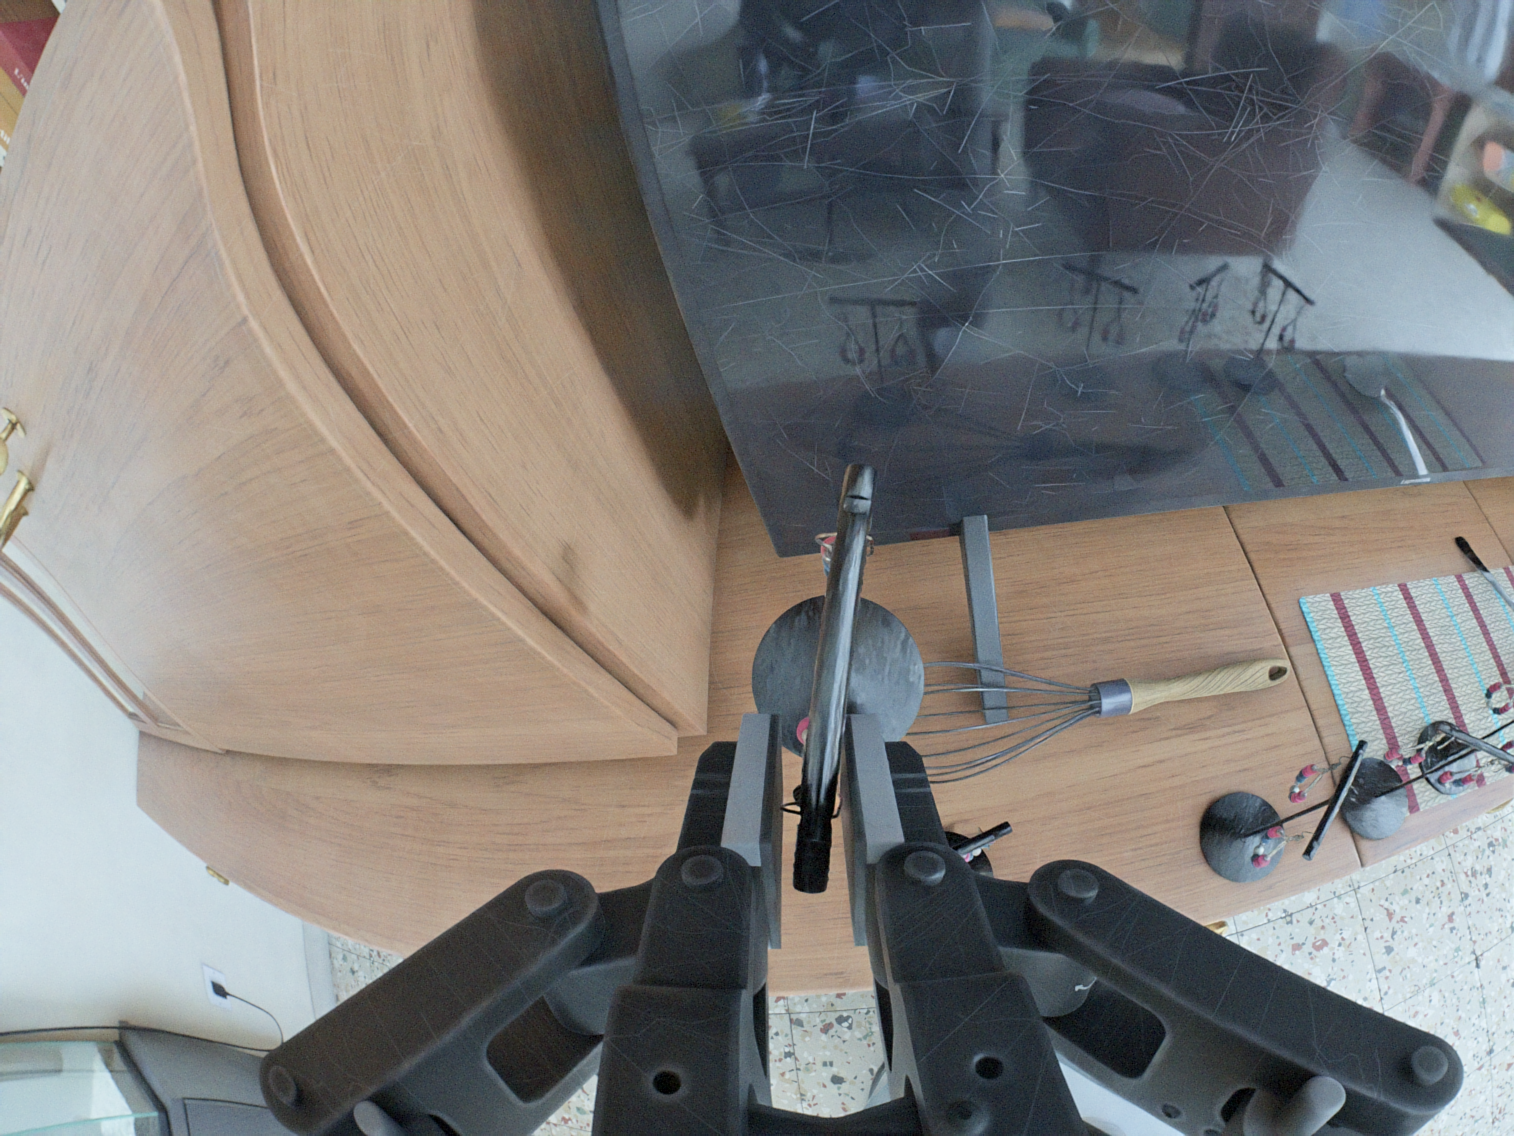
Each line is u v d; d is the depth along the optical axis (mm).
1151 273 243
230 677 189
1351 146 192
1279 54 160
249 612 152
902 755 104
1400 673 401
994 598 379
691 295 218
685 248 200
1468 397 337
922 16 146
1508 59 138
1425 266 245
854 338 251
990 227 217
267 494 113
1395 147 190
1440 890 881
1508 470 429
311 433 105
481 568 186
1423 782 354
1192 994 54
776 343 245
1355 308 268
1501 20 121
